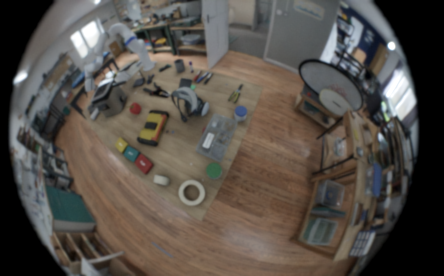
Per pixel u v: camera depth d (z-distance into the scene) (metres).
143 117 0.755
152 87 0.893
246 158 1.457
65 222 0.412
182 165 0.598
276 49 2.056
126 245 0.901
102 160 1.498
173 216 1.163
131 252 0.856
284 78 2.136
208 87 0.843
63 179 1.085
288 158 1.411
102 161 1.490
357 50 1.295
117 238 0.932
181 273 0.773
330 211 0.692
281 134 1.576
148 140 0.638
